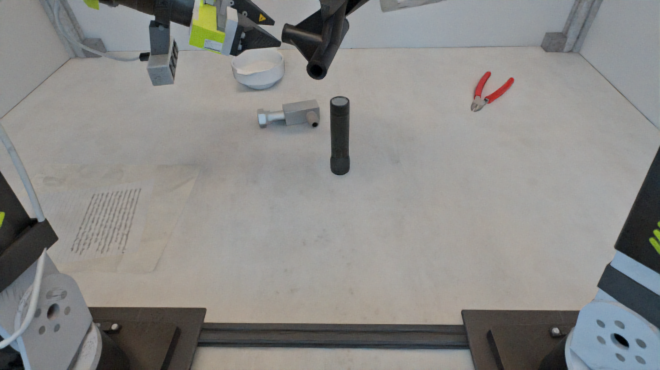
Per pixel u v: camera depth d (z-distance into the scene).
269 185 0.594
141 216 0.551
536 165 0.615
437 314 0.433
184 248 0.508
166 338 0.377
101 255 0.502
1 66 0.752
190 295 0.457
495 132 0.682
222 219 0.545
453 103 0.755
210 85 0.829
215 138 0.687
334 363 0.396
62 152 0.666
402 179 0.598
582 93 0.773
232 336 0.398
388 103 0.760
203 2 0.419
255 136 0.689
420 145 0.660
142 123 0.727
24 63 0.806
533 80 0.815
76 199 0.579
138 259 0.496
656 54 0.683
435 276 0.469
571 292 0.449
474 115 0.723
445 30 0.914
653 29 0.690
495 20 0.895
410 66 0.874
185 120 0.731
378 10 0.884
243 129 0.706
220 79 0.847
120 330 0.384
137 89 0.823
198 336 0.395
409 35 0.924
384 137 0.679
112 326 0.379
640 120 0.700
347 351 0.405
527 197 0.564
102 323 0.382
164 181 0.605
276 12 0.891
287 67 0.883
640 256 0.217
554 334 0.367
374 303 0.444
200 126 0.716
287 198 0.573
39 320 0.259
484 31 0.914
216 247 0.509
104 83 0.845
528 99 0.760
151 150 0.665
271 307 0.444
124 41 0.949
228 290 0.461
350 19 0.900
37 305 0.257
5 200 0.234
